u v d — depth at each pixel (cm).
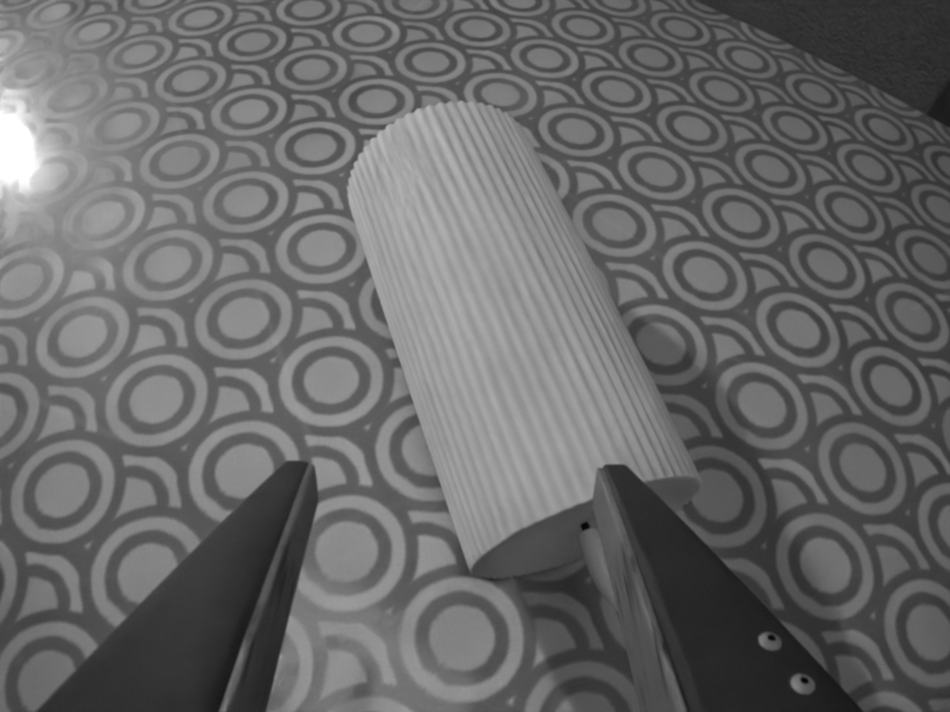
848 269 31.1
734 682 7.2
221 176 31.8
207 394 25.5
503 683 20.7
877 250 32.0
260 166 32.3
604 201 32.3
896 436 26.3
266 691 8.4
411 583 22.3
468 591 22.2
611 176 33.3
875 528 24.1
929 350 28.8
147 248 29.2
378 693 20.3
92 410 24.8
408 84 36.4
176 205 30.7
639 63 39.0
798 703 6.9
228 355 26.5
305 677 20.4
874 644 21.7
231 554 9.3
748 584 22.8
